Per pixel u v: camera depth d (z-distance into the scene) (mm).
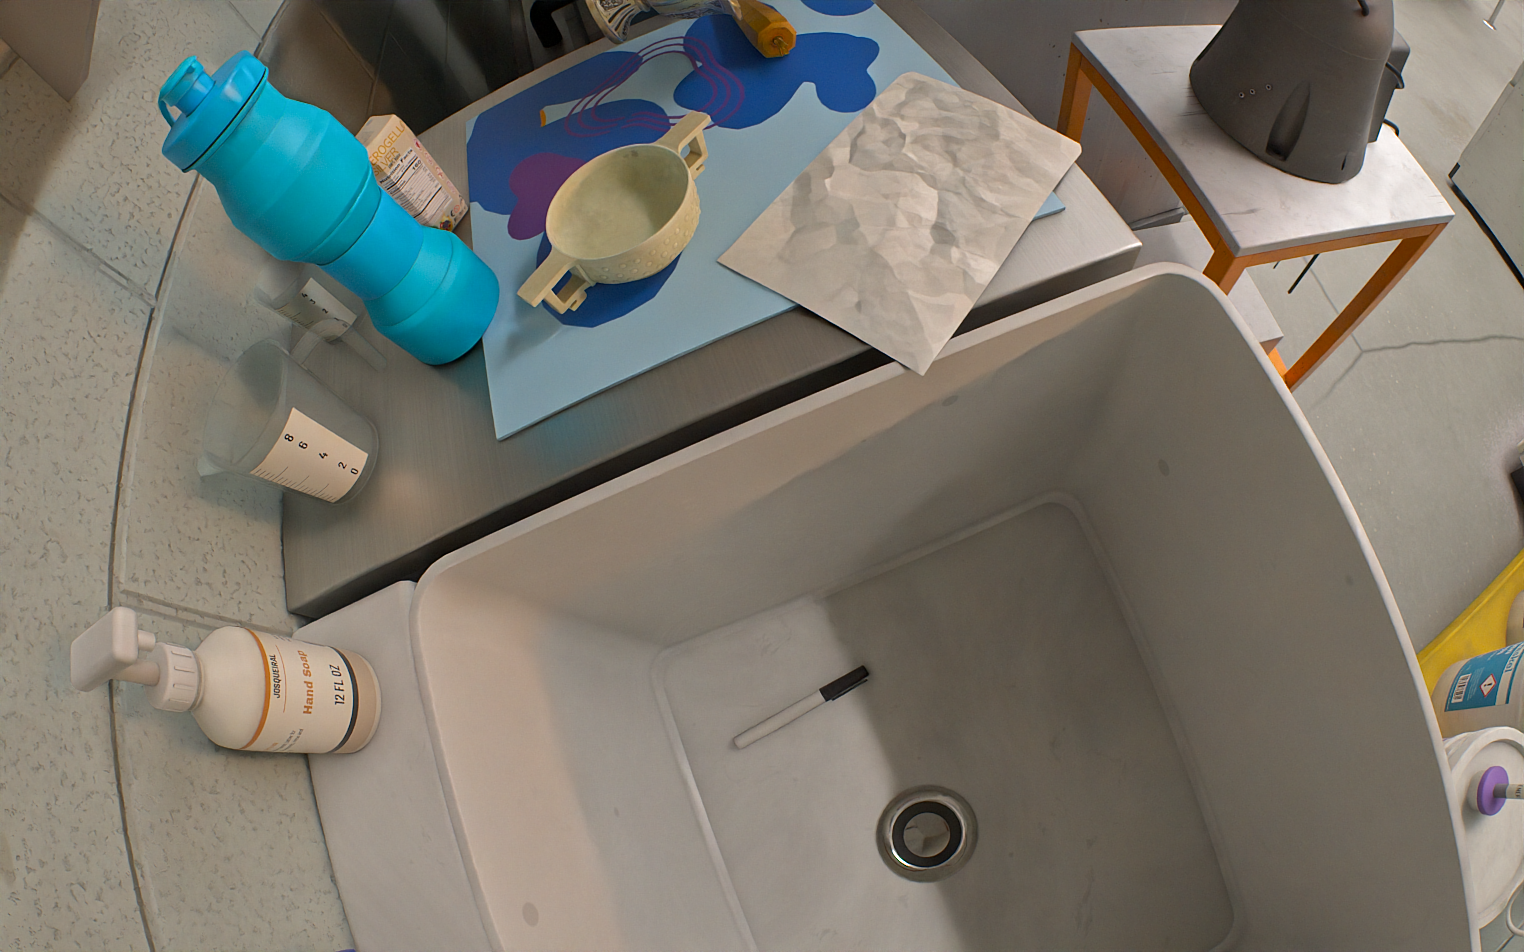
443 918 264
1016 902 474
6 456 161
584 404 343
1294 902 334
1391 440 1019
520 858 307
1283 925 349
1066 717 520
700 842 527
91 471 218
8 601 148
